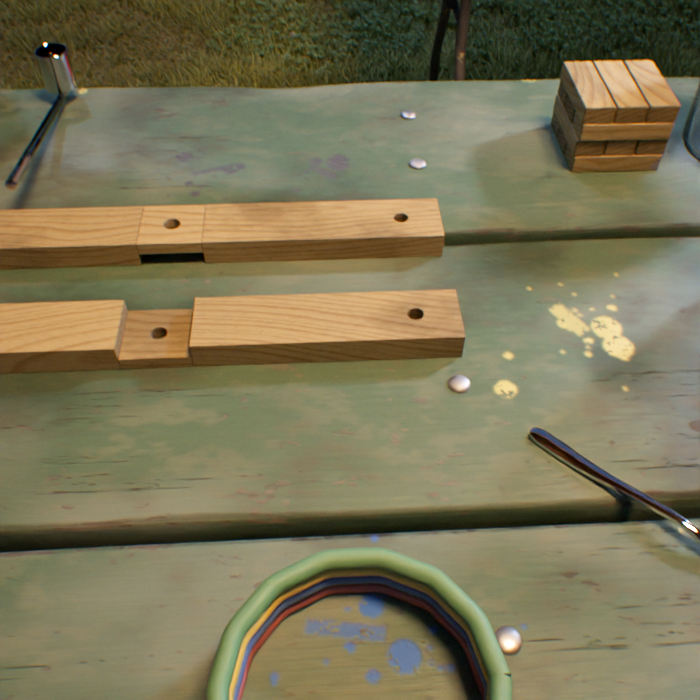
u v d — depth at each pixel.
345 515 0.429
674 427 0.469
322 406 0.477
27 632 0.381
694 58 2.276
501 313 0.533
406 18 2.441
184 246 0.551
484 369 0.499
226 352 0.489
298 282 0.552
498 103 0.717
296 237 0.554
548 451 0.454
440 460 0.451
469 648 0.362
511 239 0.600
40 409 0.474
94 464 0.447
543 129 0.689
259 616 0.351
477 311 0.534
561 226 0.598
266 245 0.555
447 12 1.915
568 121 0.643
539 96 0.726
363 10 2.503
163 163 0.648
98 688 0.364
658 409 0.478
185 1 2.524
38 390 0.484
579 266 0.566
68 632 0.381
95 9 2.534
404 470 0.447
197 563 0.407
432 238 0.559
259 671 0.370
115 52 2.356
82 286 0.547
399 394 0.484
